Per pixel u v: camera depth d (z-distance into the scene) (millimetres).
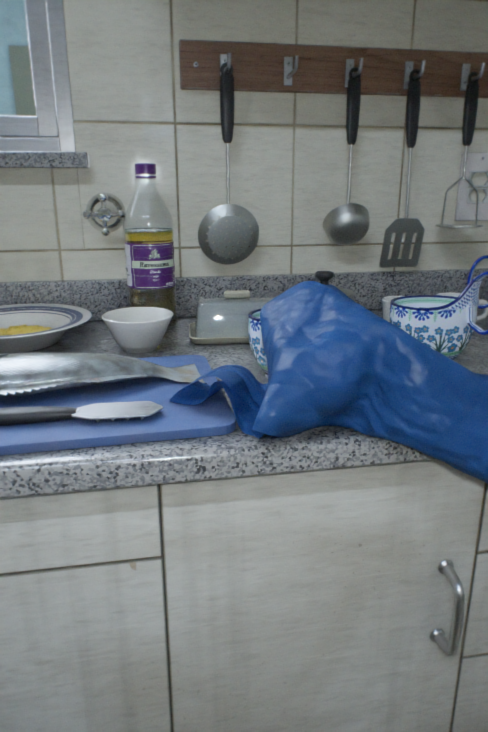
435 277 1077
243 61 909
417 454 556
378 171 1013
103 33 872
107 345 843
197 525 570
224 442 532
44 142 920
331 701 676
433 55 959
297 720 676
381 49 941
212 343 847
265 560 598
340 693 675
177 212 973
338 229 967
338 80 944
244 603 610
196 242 993
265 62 915
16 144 914
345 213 957
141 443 530
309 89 940
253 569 599
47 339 814
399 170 1019
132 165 937
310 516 592
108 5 863
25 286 949
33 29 876
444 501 617
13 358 618
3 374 592
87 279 978
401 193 1033
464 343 733
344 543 610
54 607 569
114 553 563
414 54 953
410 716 708
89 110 901
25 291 951
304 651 645
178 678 624
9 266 949
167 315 833
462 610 616
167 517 561
